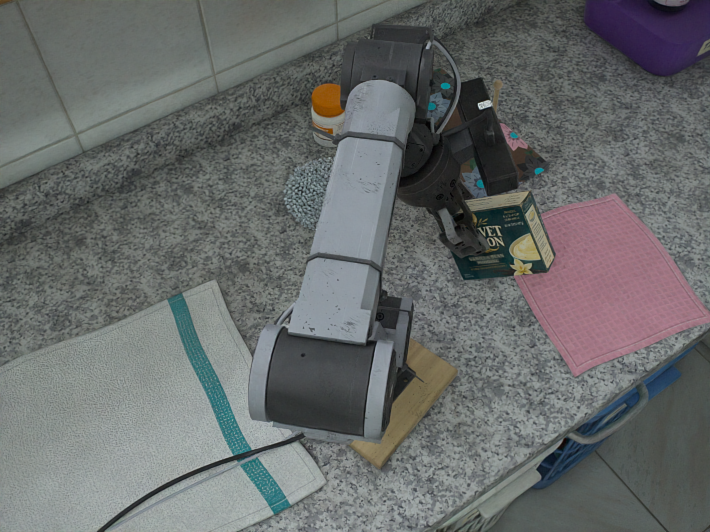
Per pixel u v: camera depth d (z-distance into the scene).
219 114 1.050
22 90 0.875
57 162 0.975
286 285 0.944
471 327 0.905
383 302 0.734
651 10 1.247
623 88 1.142
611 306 0.917
